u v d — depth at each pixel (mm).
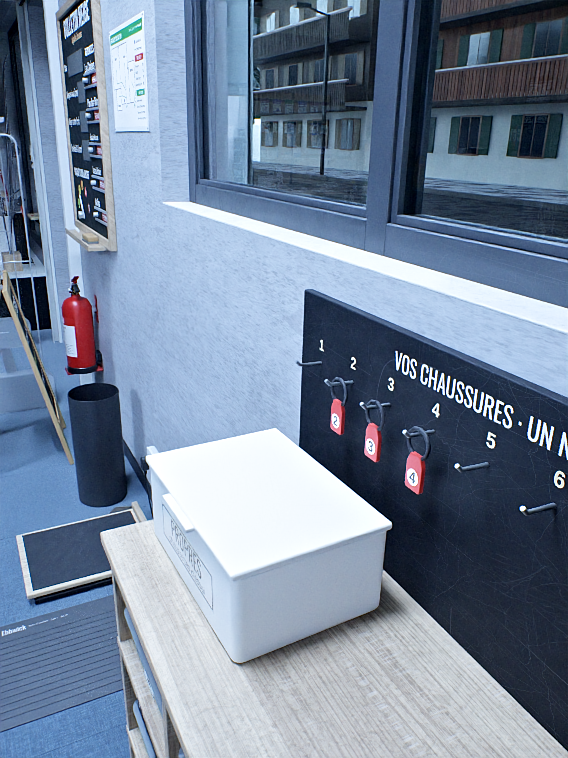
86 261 3222
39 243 5842
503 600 757
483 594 788
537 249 794
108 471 2526
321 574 824
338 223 1187
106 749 1550
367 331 936
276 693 767
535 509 650
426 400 834
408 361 856
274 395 1362
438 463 831
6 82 5908
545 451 666
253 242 1343
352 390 999
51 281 4488
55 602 2040
